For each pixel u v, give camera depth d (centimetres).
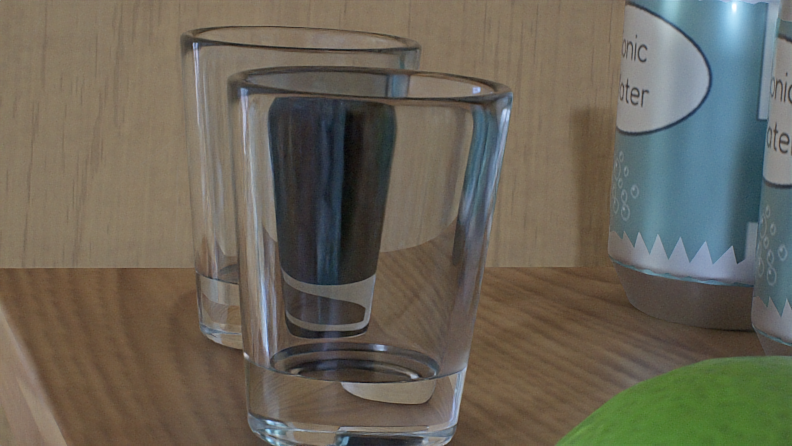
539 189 59.4
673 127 45.5
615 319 46.9
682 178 45.6
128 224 56.8
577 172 59.6
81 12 55.5
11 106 55.5
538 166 59.3
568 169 59.5
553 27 58.6
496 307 47.5
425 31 57.8
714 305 46.0
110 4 55.6
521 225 59.5
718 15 44.7
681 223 45.7
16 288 47.1
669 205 45.8
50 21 55.3
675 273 46.0
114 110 56.2
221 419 37.6
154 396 38.9
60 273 48.8
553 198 59.5
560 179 59.5
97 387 39.3
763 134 44.9
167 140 56.7
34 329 43.5
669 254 46.0
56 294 46.7
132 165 56.6
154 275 49.1
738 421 22.0
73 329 43.6
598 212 59.9
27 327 43.6
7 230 56.1
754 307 41.6
